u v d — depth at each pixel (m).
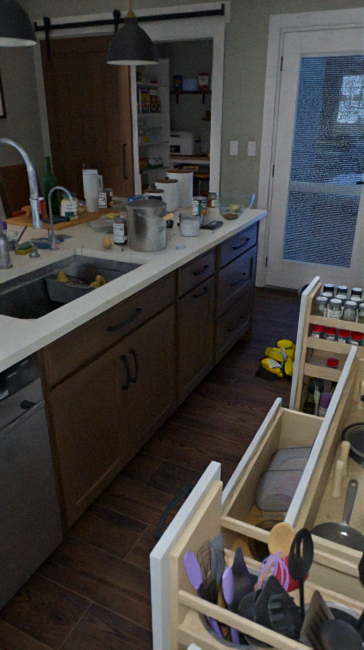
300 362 1.974
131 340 1.847
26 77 4.598
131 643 1.467
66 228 2.555
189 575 0.806
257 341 3.394
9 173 4.466
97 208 2.880
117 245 2.212
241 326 3.130
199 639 0.825
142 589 1.633
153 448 2.317
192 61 6.640
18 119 4.606
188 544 0.807
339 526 1.161
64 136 4.739
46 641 1.472
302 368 1.978
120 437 1.920
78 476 1.704
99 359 1.670
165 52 6.722
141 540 1.820
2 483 1.342
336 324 1.843
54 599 1.599
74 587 1.640
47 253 2.107
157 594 0.784
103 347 1.689
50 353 1.425
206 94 6.721
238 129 4.020
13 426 1.257
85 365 1.615
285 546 0.893
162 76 6.269
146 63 2.593
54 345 1.441
